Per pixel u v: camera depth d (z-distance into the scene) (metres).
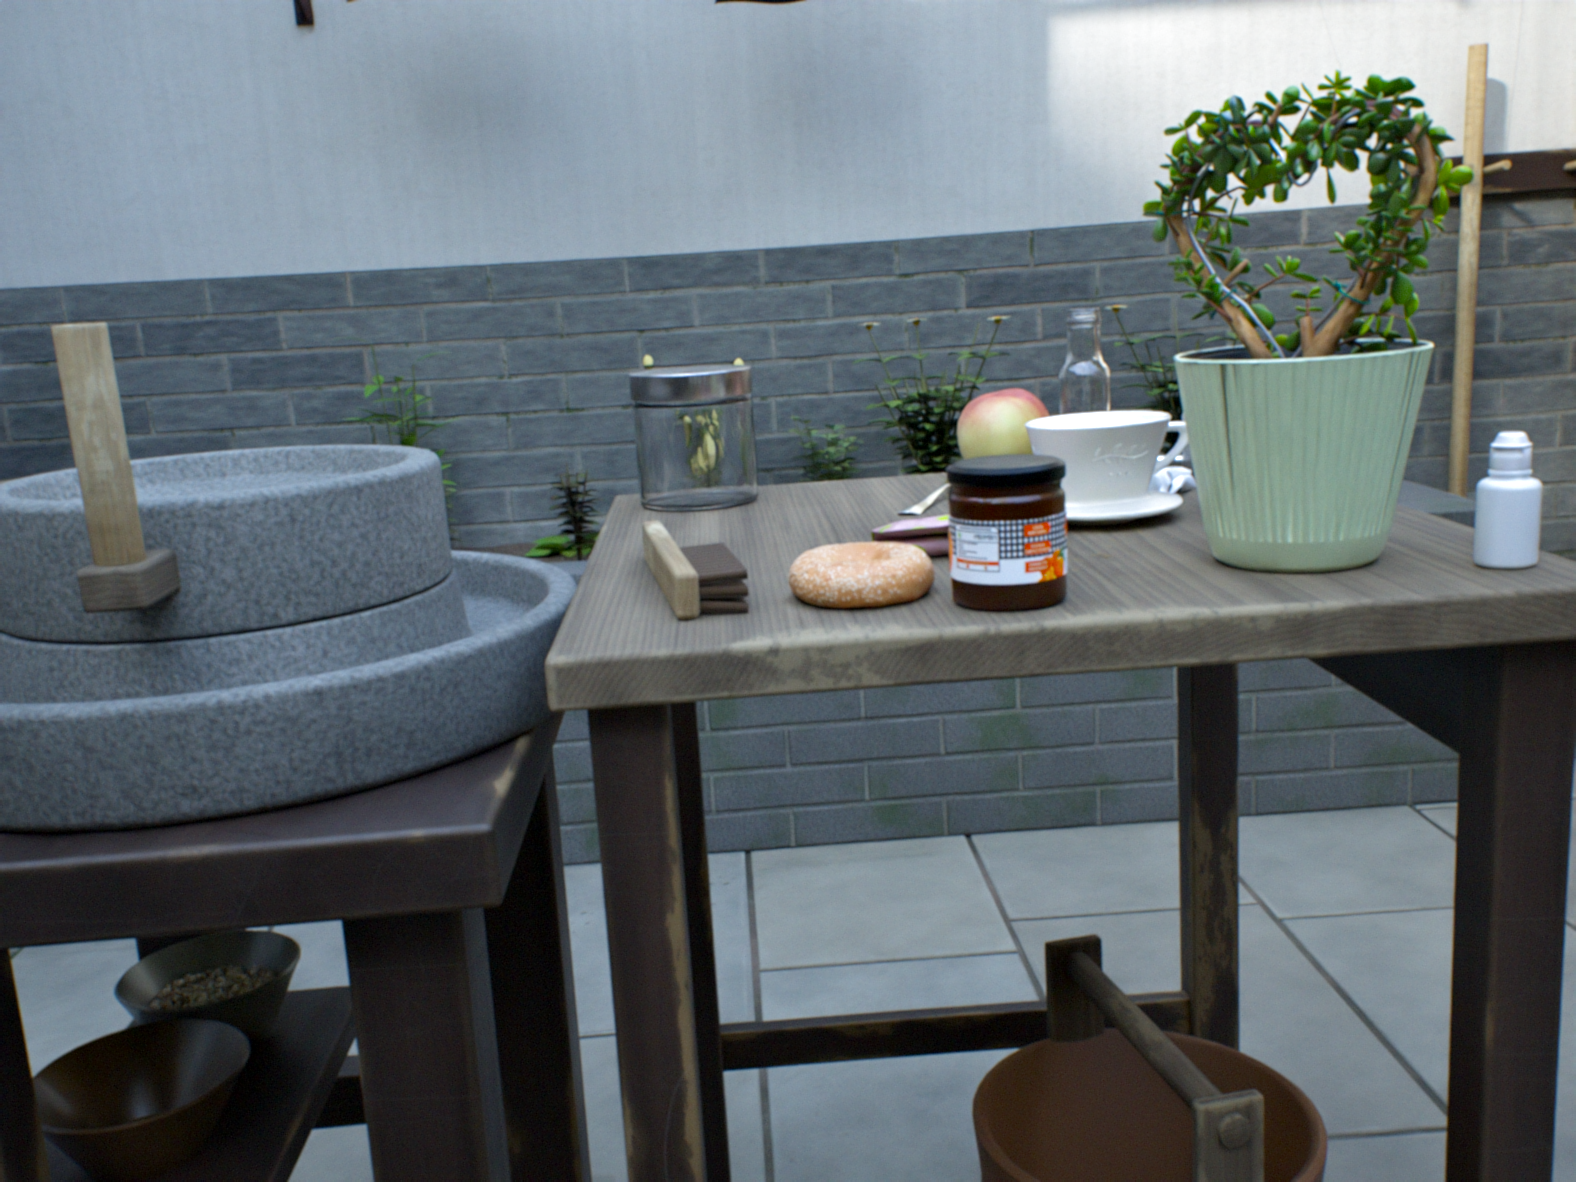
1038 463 0.806
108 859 0.821
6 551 0.933
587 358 2.749
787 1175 1.543
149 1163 1.028
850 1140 1.596
